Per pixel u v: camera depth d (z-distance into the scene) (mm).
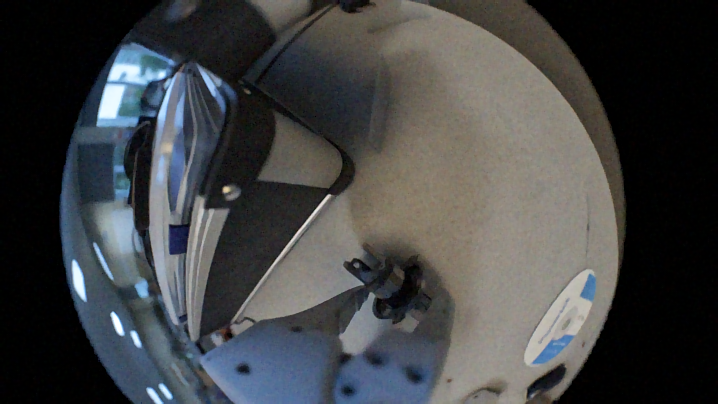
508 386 57
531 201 69
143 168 55
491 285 85
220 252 69
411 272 101
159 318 3948
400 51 95
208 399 1391
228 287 105
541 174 62
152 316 3714
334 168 89
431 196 101
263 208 71
